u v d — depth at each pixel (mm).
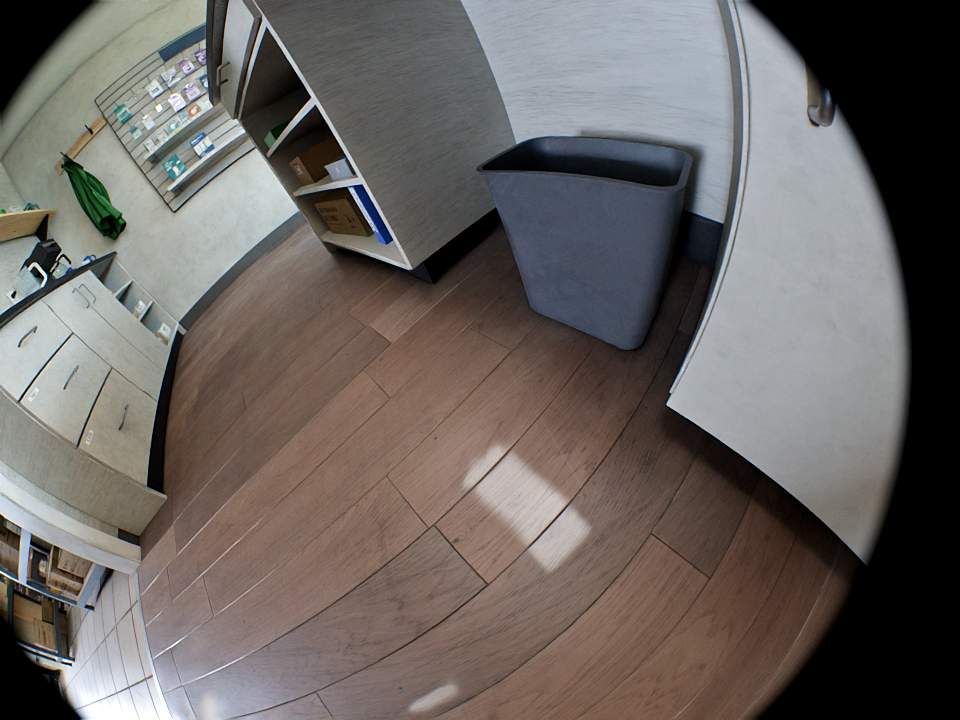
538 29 308
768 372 128
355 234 963
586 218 300
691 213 403
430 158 551
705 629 136
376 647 296
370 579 374
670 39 146
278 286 1294
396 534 410
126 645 329
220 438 756
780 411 125
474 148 595
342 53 321
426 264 714
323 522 468
